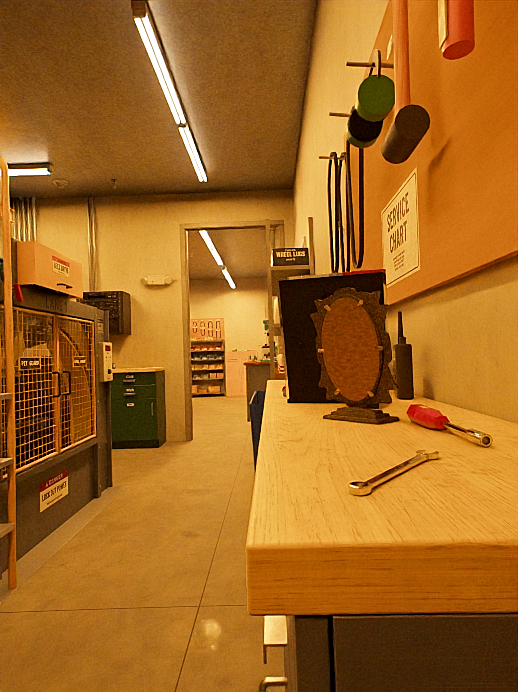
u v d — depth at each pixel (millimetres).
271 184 5454
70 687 1454
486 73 649
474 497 316
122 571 2215
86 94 3518
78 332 3260
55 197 5674
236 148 4486
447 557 245
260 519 285
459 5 586
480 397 735
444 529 261
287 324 917
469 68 701
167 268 5650
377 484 345
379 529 264
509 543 245
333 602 246
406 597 245
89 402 3470
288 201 5634
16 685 1475
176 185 5391
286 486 354
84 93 3505
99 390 3566
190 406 5612
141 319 5643
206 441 5513
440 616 245
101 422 3587
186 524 2799
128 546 2505
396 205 1104
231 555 2345
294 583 247
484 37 653
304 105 3649
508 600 244
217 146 4431
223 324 11920
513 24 579
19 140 4212
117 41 2952
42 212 5701
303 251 3313
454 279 801
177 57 3119
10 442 2103
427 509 294
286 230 5626
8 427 2103
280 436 571
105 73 3270
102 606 1912
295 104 3740
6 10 2683
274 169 5019
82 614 1859
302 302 900
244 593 1970
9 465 2099
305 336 912
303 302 899
